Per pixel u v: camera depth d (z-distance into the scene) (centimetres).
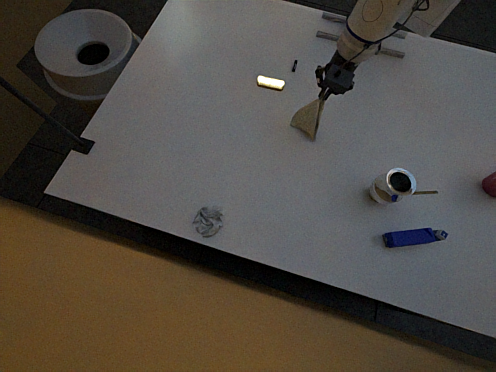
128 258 50.5
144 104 96.5
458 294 77.4
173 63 104.5
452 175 92.3
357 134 96.6
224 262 159.2
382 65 110.2
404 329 150.7
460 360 77.5
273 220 82.8
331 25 117.7
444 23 251.2
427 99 104.6
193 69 103.9
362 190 88.3
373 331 74.4
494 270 80.7
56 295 16.1
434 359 54.8
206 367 12.9
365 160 92.7
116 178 85.1
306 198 86.1
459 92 106.8
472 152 96.3
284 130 95.5
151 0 241.7
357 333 53.8
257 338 22.0
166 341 14.6
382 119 99.8
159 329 16.1
